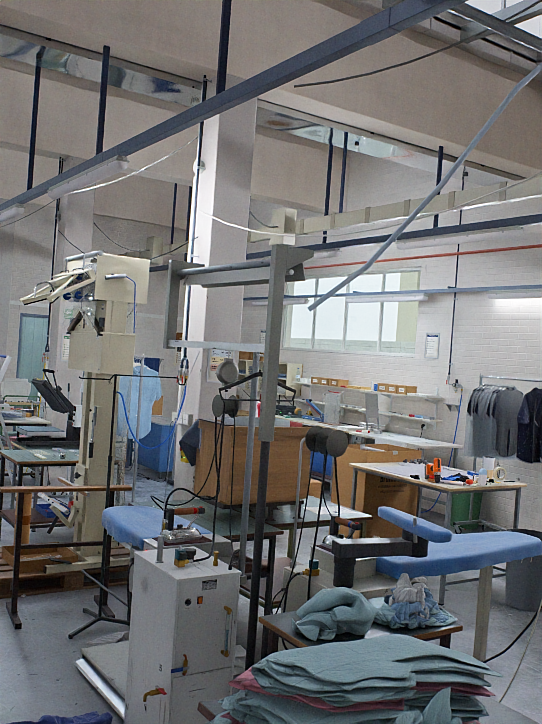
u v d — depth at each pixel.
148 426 7.801
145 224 13.377
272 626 2.822
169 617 3.078
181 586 3.050
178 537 3.556
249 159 6.037
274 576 5.149
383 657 1.624
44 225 12.394
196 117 4.180
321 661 1.568
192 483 5.911
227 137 5.917
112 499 5.086
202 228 5.994
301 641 2.675
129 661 3.383
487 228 6.861
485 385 8.138
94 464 5.683
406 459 6.946
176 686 3.059
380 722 1.496
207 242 5.912
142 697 3.252
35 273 12.352
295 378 11.803
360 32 3.011
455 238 7.157
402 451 7.030
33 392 16.949
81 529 5.822
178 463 6.127
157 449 10.408
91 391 5.700
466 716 1.735
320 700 1.516
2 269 11.972
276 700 1.562
